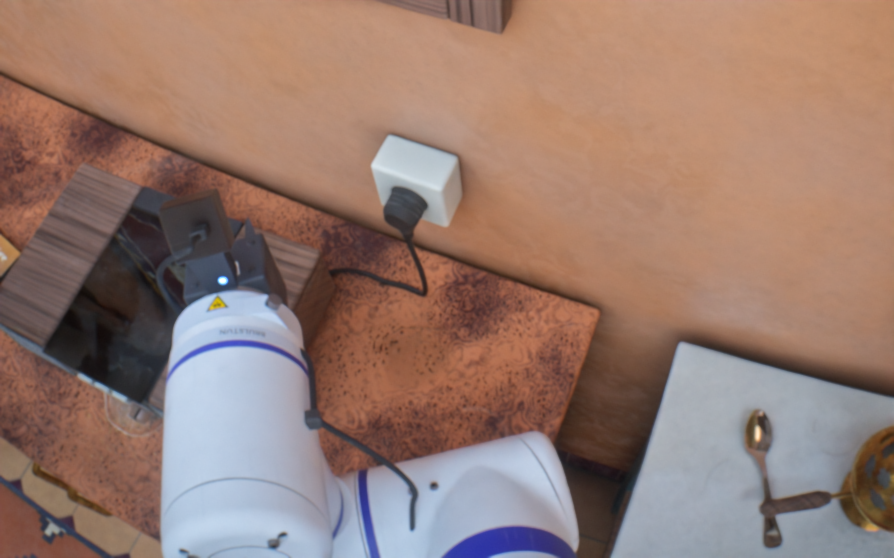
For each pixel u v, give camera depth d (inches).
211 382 18.08
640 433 44.36
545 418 29.91
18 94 42.63
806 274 25.92
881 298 25.28
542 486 19.45
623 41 21.52
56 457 28.74
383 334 32.74
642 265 29.61
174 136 38.95
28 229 36.57
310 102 30.65
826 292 26.25
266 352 19.36
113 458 28.88
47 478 32.85
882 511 22.68
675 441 28.83
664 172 24.89
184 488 15.47
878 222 22.55
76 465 28.56
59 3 34.07
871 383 29.91
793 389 29.78
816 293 26.53
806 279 26.14
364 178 33.44
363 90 28.46
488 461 20.31
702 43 20.40
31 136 40.56
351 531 18.74
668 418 29.51
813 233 24.16
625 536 26.40
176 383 18.59
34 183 38.47
